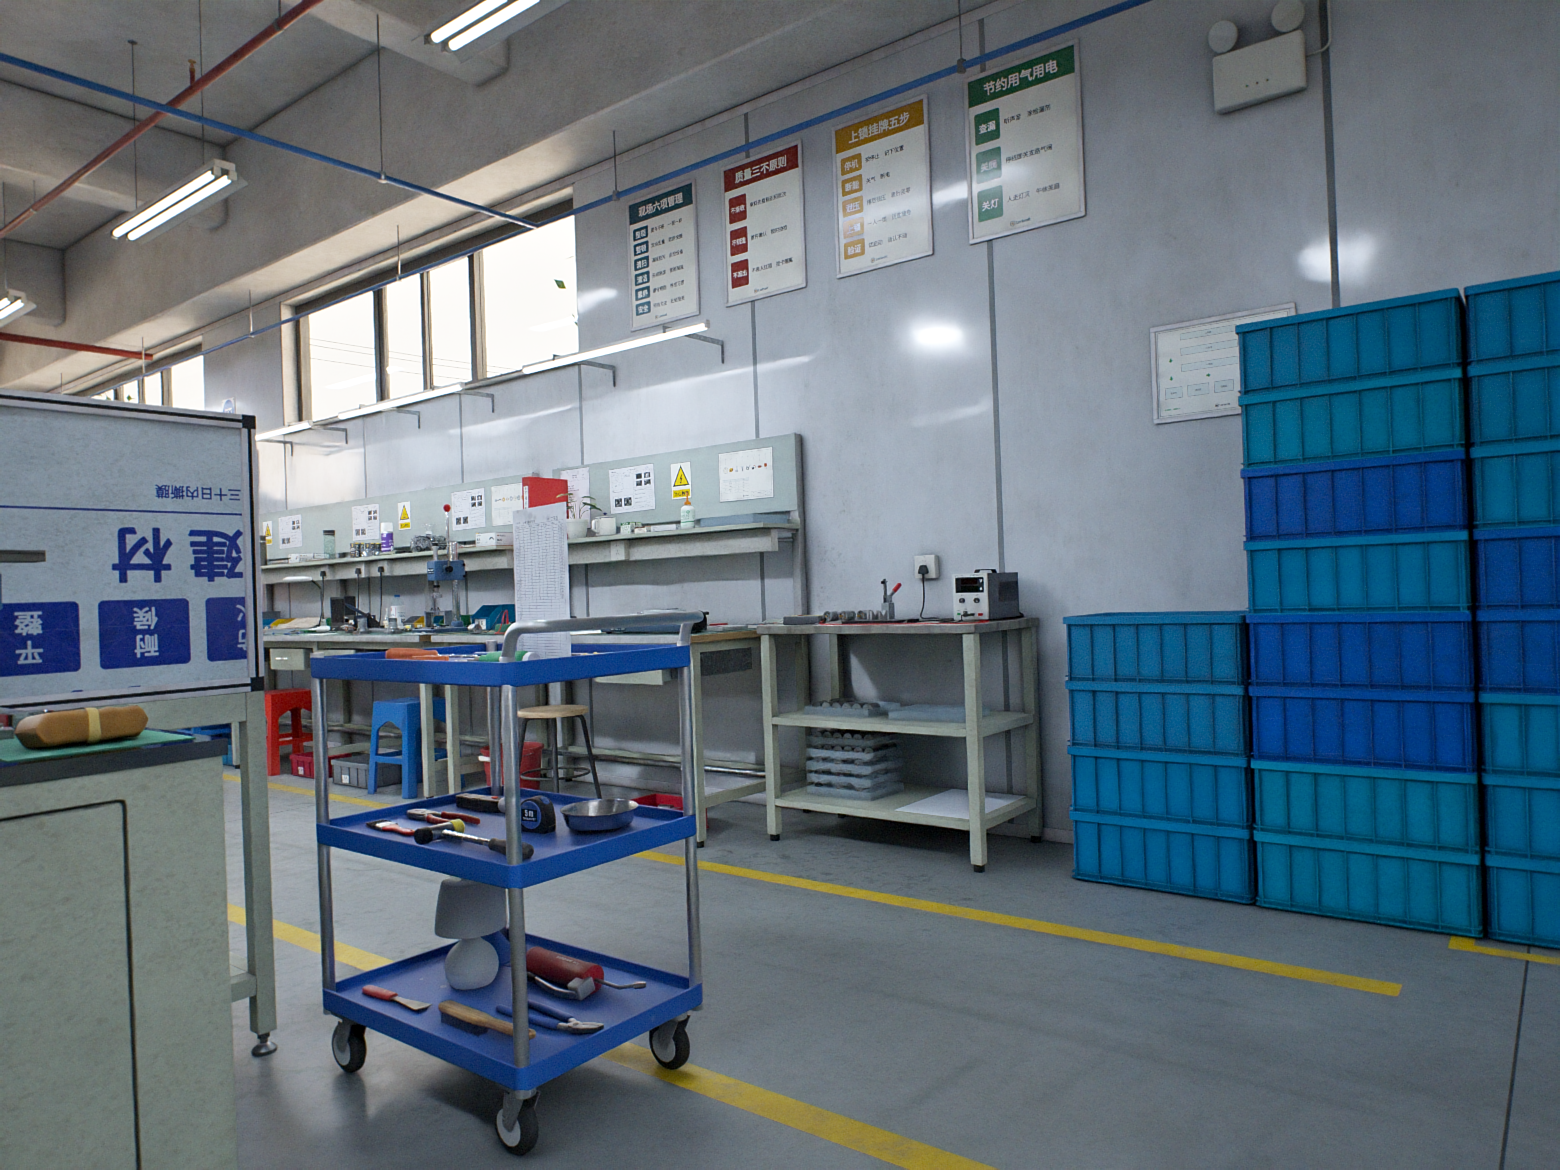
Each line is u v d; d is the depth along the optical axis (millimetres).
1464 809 2567
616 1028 1827
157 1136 1161
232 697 2116
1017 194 3715
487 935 2226
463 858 1747
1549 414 2454
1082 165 3561
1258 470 2837
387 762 4991
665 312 4792
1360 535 2688
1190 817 2976
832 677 4185
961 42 3623
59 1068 1088
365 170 4314
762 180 4428
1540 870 2472
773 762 3821
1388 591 2660
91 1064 1112
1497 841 2533
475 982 2067
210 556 2102
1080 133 3563
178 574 2052
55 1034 1086
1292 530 2797
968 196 3829
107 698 1935
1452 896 2586
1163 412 3414
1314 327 2754
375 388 6484
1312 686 2774
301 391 7047
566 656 1888
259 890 2147
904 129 3995
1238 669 2896
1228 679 2911
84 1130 1104
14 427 1841
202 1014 1203
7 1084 1051
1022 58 3688
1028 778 3673
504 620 4772
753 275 4468
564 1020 1886
